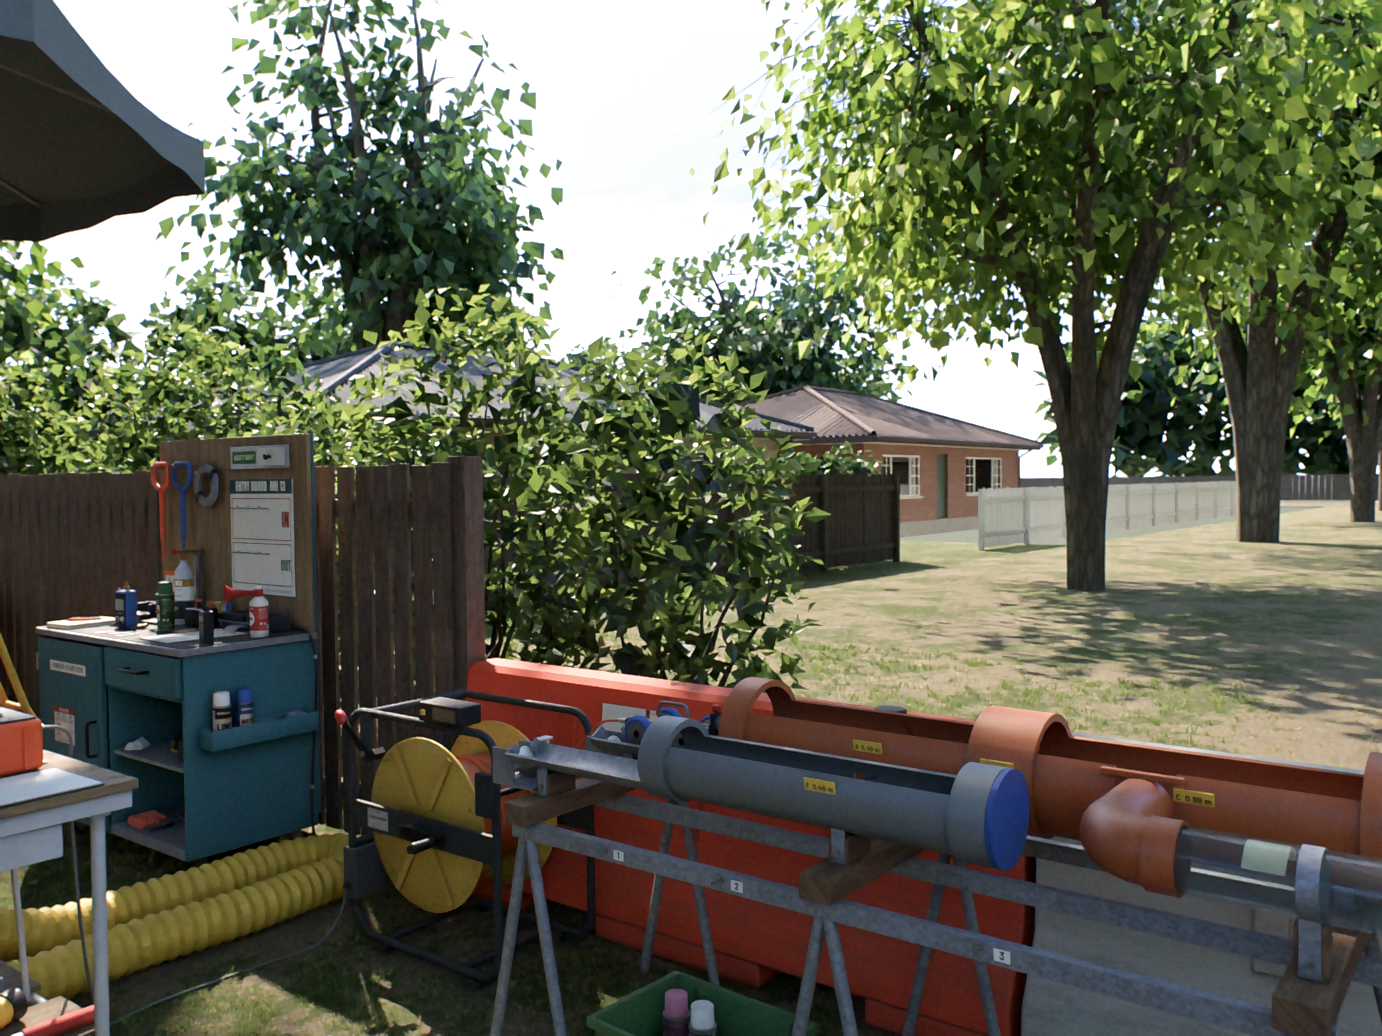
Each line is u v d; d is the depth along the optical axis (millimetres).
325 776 4510
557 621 5075
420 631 4119
